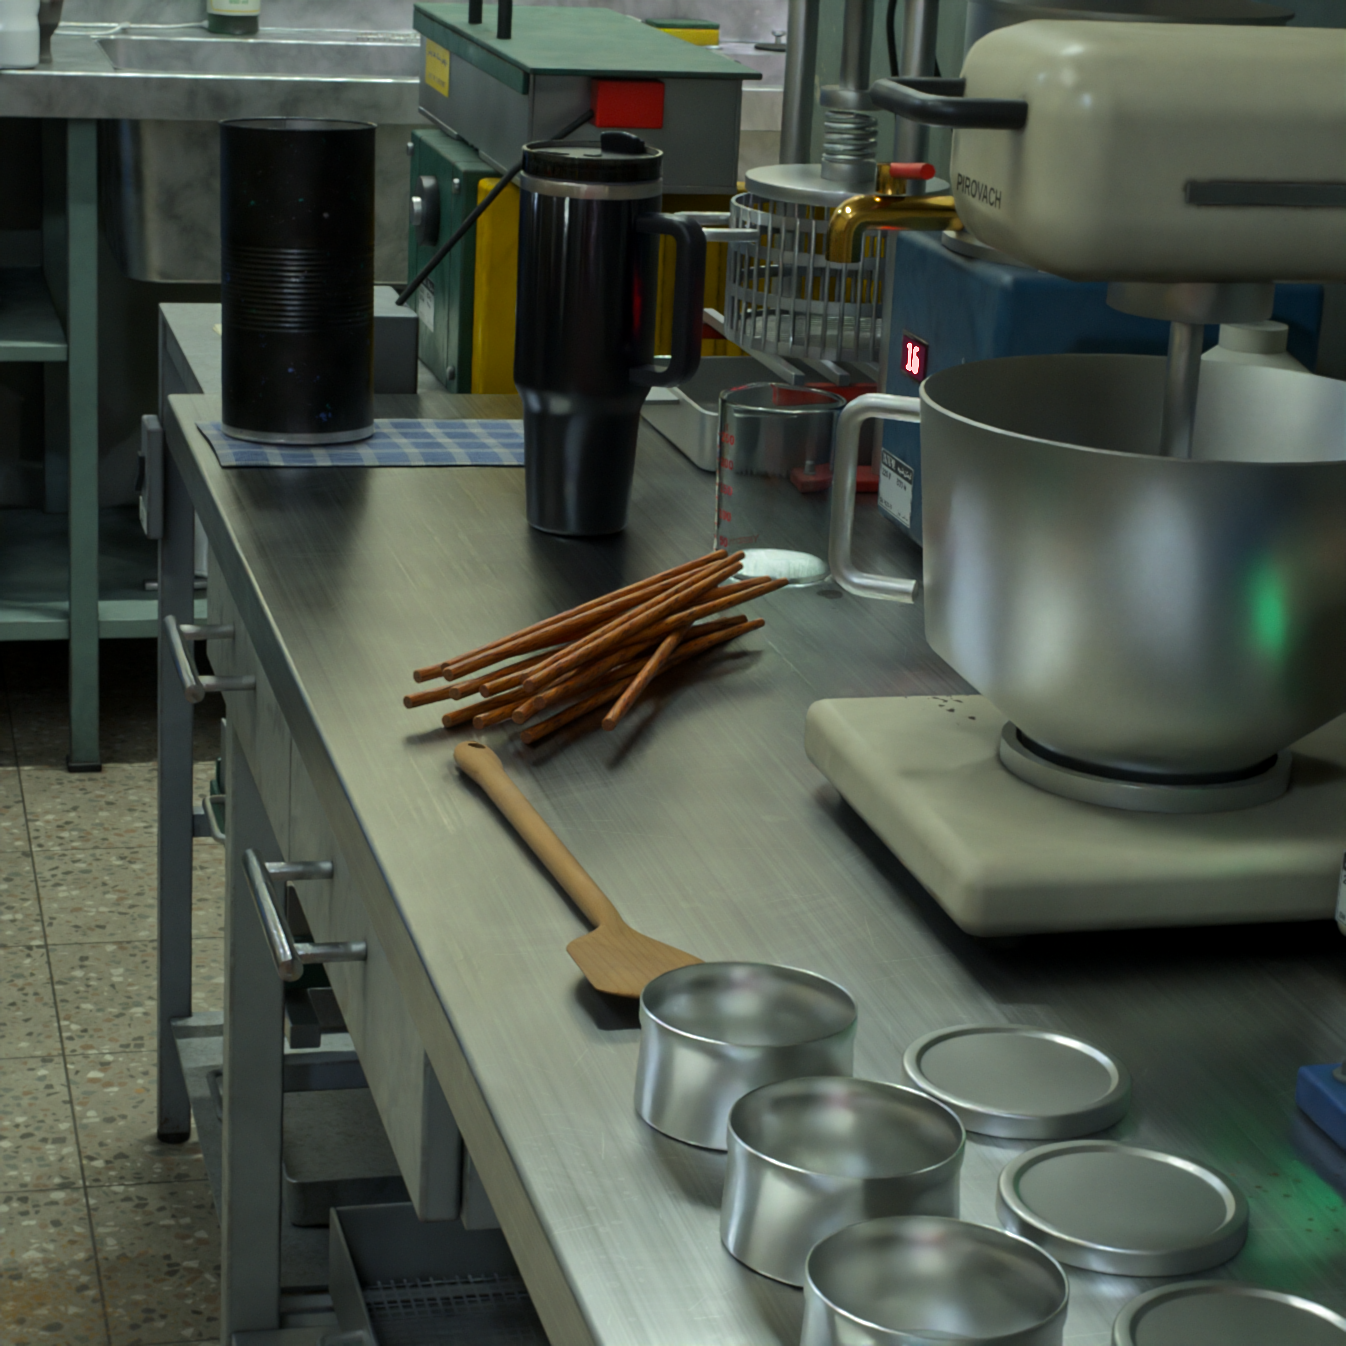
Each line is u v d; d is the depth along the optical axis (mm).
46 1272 2716
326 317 1997
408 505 1892
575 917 1250
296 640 1604
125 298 4443
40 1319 2637
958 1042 1131
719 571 1636
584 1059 1117
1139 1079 1125
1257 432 1394
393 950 1267
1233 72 1203
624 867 1308
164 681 2837
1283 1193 1041
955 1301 930
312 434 2011
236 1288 2300
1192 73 1198
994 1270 921
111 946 3436
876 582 1362
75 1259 2742
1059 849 1237
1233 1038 1165
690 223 1764
